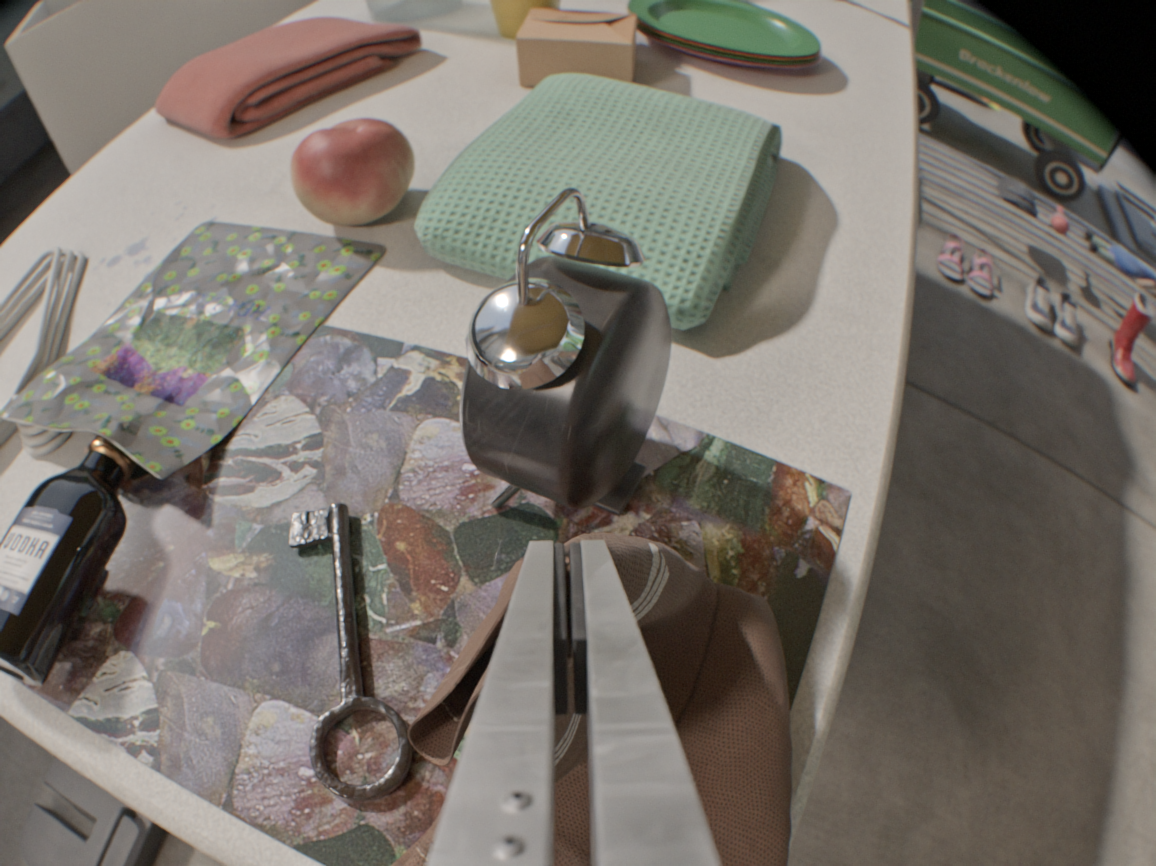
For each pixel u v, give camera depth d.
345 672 0.320
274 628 0.339
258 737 0.322
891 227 0.410
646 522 0.340
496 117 0.476
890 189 0.427
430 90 0.504
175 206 0.476
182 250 0.446
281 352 0.395
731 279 0.389
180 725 0.327
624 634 0.106
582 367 0.241
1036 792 0.969
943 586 1.096
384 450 0.365
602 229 0.240
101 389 0.387
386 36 0.495
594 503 0.311
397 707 0.321
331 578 0.344
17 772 1.126
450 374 0.379
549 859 0.081
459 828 0.075
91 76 0.708
